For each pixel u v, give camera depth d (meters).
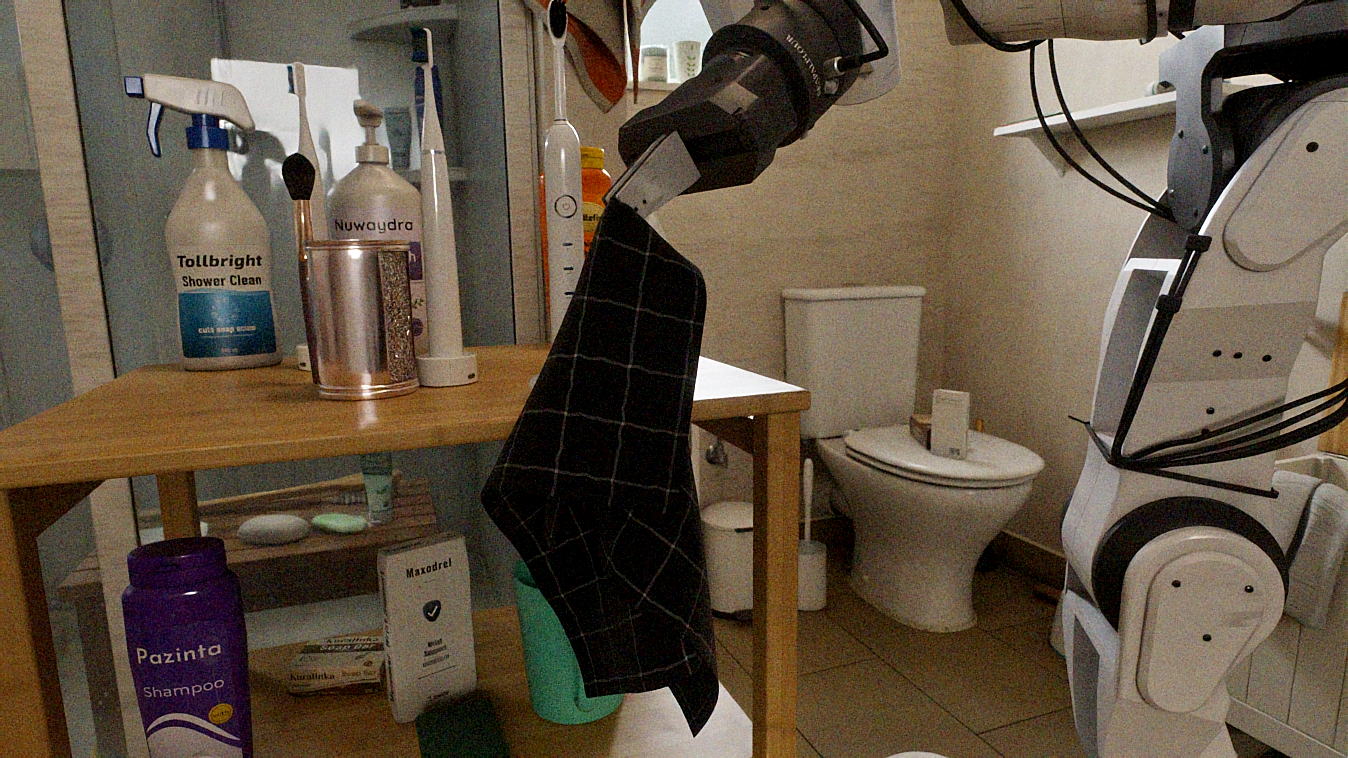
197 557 0.525
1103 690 0.672
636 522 0.449
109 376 0.825
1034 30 0.485
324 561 1.059
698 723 0.529
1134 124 1.742
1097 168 1.839
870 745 1.409
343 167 1.715
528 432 0.439
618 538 0.454
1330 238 0.558
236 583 0.547
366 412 0.514
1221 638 0.602
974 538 1.720
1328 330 1.414
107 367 0.823
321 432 0.458
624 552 0.451
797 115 0.500
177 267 0.694
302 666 0.742
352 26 1.653
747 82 0.450
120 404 0.555
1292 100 0.560
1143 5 0.440
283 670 0.794
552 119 0.897
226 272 0.703
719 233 2.068
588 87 0.899
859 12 0.453
